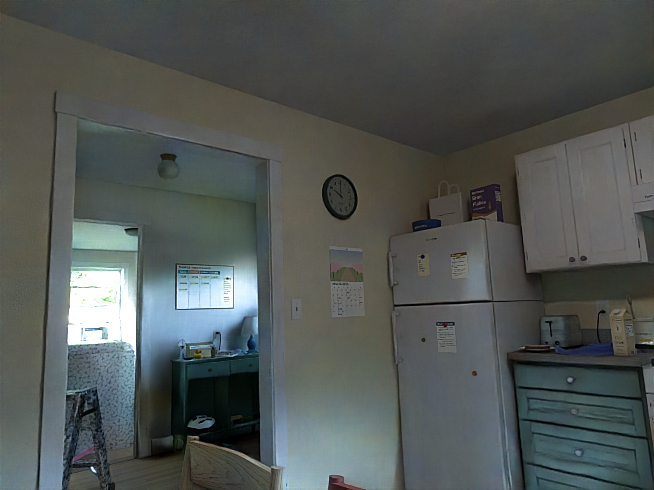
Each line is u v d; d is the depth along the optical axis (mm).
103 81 2031
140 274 4144
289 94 2569
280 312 2462
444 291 2774
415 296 2937
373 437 2806
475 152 3500
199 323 4427
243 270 4828
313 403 2544
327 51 2160
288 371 2464
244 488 905
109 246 7611
